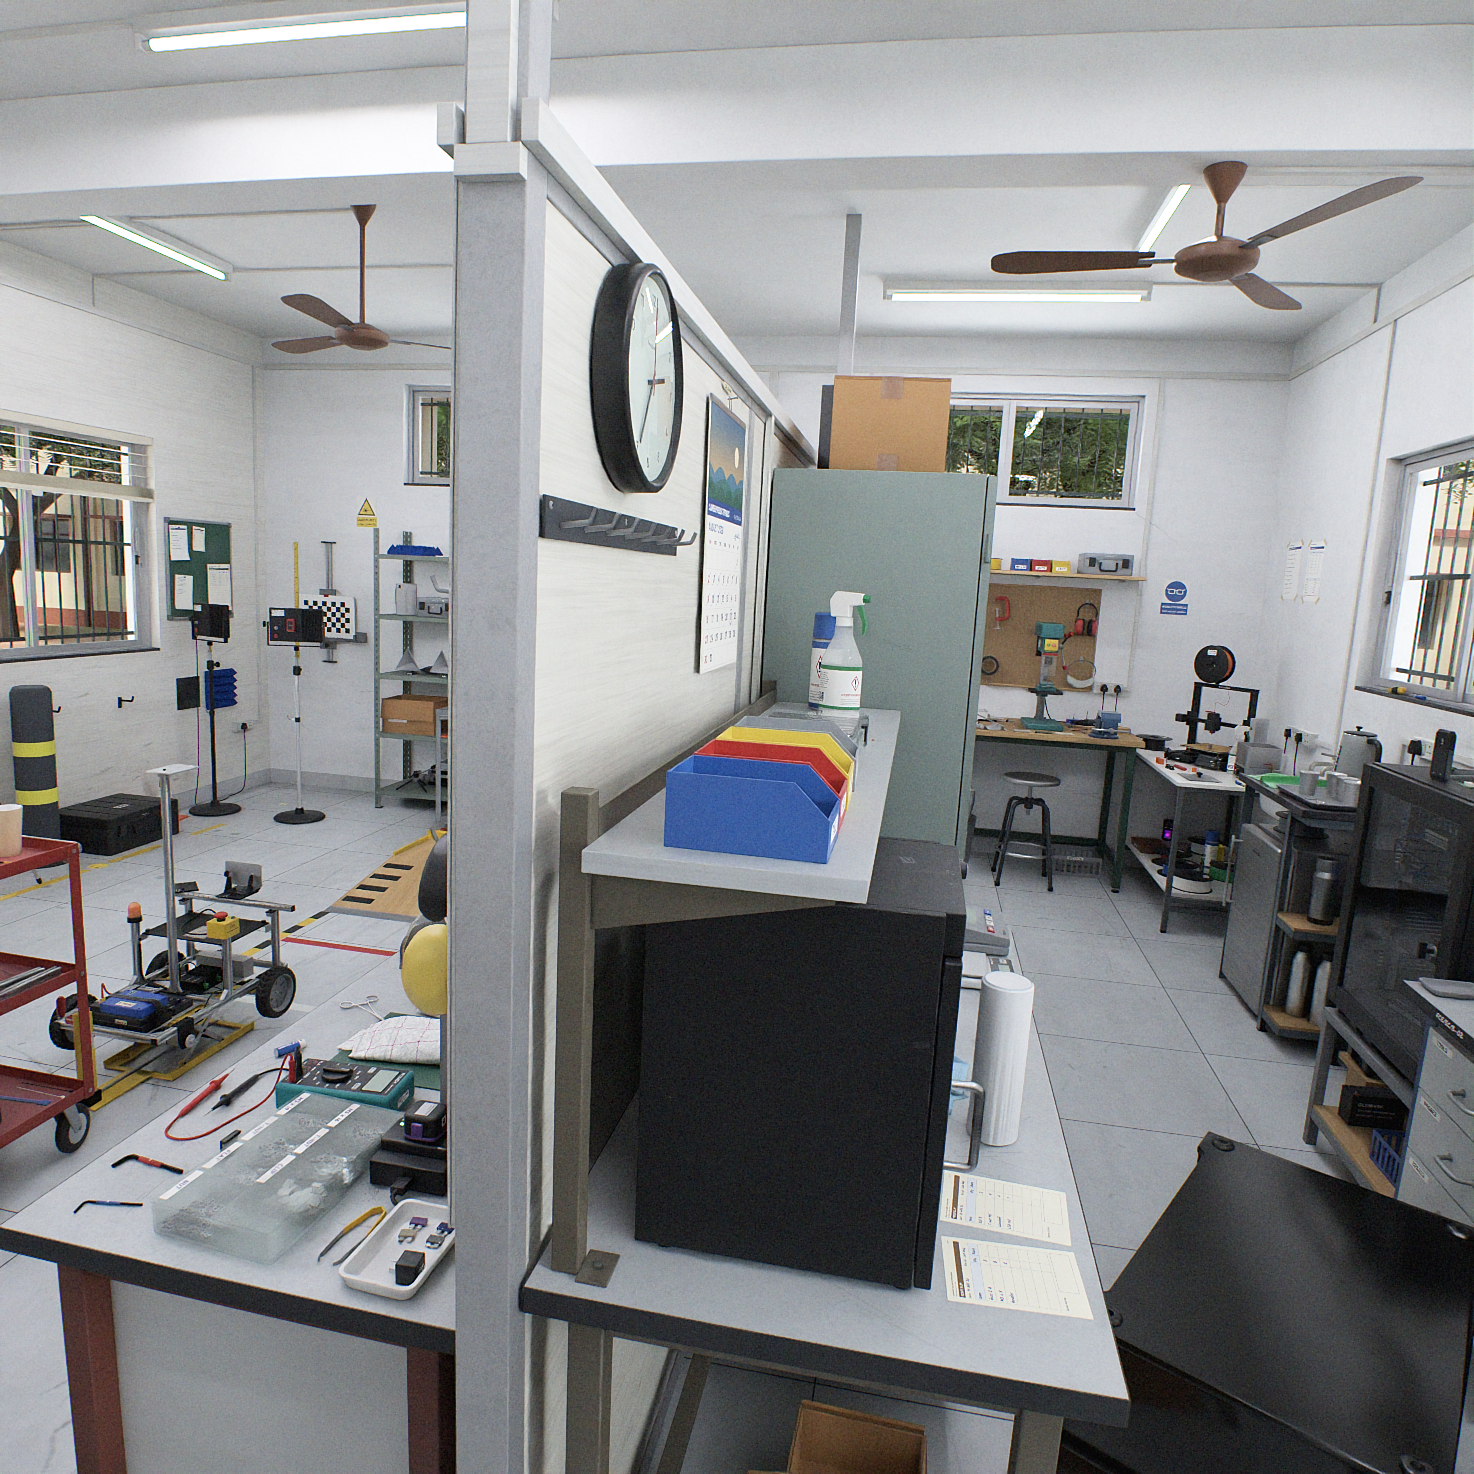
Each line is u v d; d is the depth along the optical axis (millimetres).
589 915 965
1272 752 4595
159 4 2558
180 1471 1229
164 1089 2877
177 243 4515
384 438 6426
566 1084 987
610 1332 1026
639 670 1282
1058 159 2593
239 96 2973
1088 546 5674
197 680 5943
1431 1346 1375
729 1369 1960
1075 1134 2896
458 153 806
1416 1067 2314
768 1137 1012
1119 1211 2534
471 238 831
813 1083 993
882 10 2459
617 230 999
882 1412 1872
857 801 1197
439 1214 1190
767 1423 1834
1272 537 5454
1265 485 5442
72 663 5225
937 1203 986
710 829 939
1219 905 4642
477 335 842
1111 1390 898
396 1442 1151
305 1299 1056
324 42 2731
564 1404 1206
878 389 2181
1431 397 3771
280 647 6800
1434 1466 1174
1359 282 4274
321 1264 1109
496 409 848
